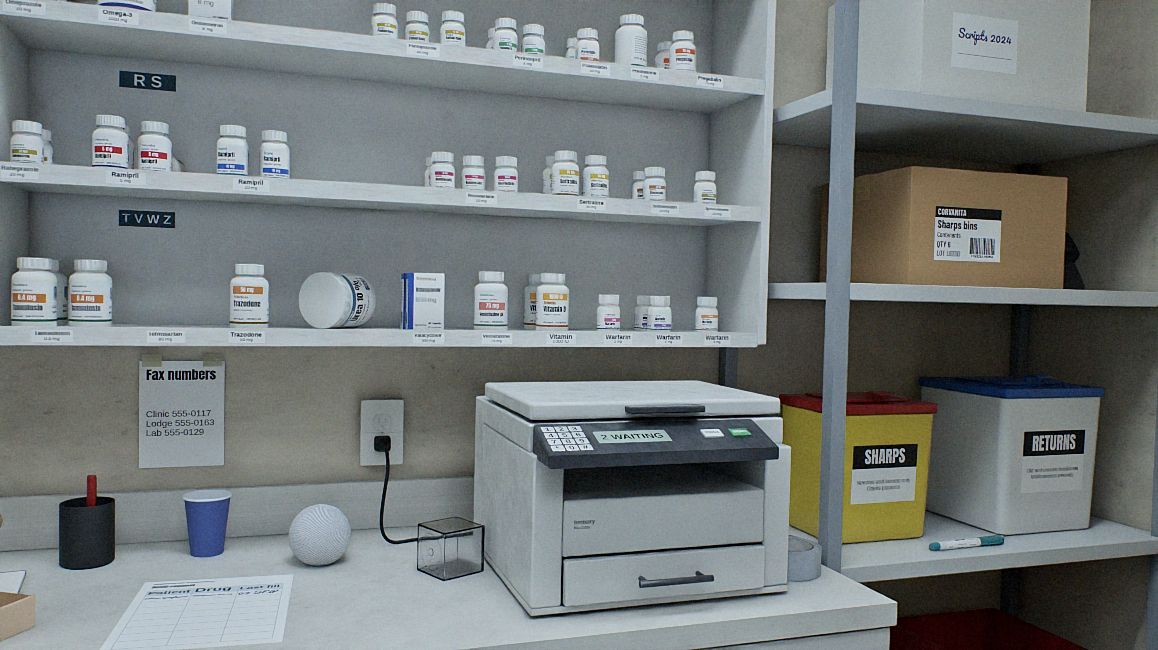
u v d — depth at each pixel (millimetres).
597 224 1833
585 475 1426
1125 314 1929
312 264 1657
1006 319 2186
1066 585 2065
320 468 1678
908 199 1651
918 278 1656
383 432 1688
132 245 1559
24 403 1518
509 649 1153
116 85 1541
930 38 1635
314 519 1442
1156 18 1868
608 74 1589
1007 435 1789
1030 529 1820
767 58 1688
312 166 1650
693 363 1919
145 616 1217
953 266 1677
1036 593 2146
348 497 1677
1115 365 1950
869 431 1713
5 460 1512
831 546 1552
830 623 1309
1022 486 1805
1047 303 1688
